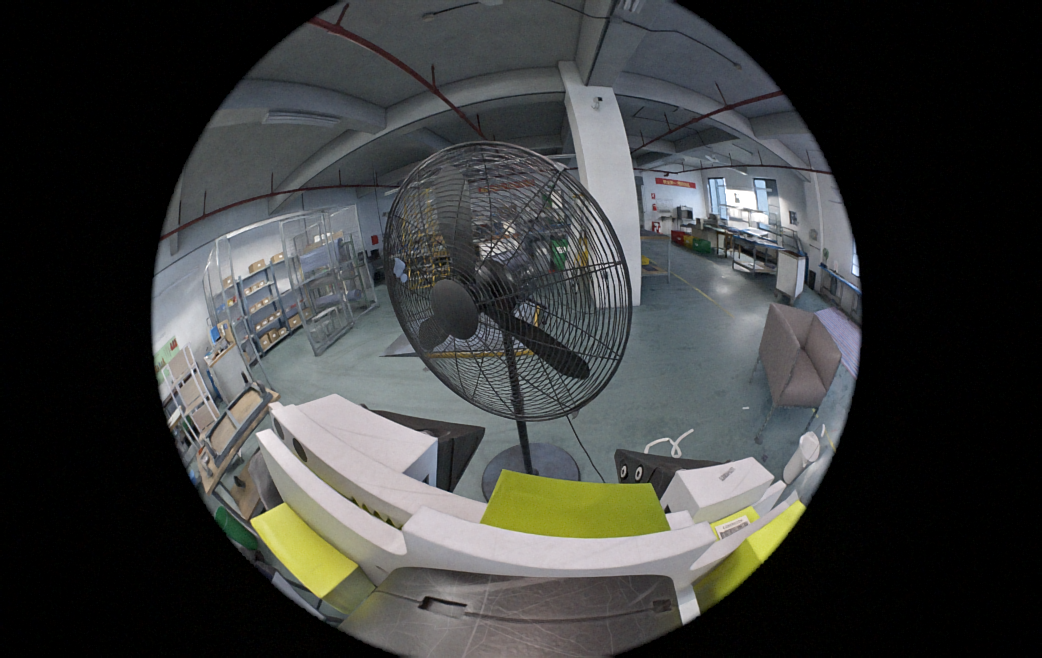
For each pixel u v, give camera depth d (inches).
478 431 4.29
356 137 106.10
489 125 176.42
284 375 98.96
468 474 49.92
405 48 43.86
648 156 276.11
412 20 24.80
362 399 79.57
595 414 61.81
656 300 122.47
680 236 268.57
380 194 325.10
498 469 49.09
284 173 108.40
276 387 87.22
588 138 90.84
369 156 174.58
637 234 105.88
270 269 147.93
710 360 67.66
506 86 88.64
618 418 58.41
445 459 2.84
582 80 75.61
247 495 17.86
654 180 335.16
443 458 2.68
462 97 93.66
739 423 39.53
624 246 109.45
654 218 363.61
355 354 114.69
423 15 23.37
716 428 42.70
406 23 25.58
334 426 2.02
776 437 25.88
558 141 220.24
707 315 96.33
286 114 34.43
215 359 42.94
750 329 74.62
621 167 94.02
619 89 78.71
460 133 185.44
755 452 28.04
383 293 229.98
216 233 68.69
